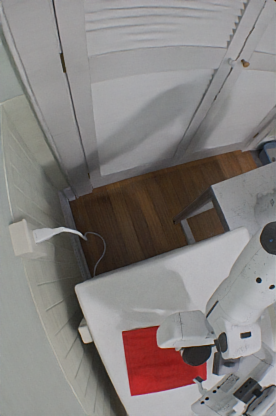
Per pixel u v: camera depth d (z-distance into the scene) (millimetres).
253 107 1026
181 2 374
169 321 357
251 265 244
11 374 219
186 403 487
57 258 788
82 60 509
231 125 1194
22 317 345
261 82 789
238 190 860
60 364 399
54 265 711
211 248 603
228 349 258
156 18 426
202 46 547
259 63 642
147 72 628
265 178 881
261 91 876
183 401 489
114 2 354
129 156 1219
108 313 553
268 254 225
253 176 879
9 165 532
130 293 568
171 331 340
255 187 868
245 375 316
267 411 216
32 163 827
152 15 419
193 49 553
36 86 521
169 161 1455
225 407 281
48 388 292
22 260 449
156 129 1026
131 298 565
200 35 504
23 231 433
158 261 592
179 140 1216
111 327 545
